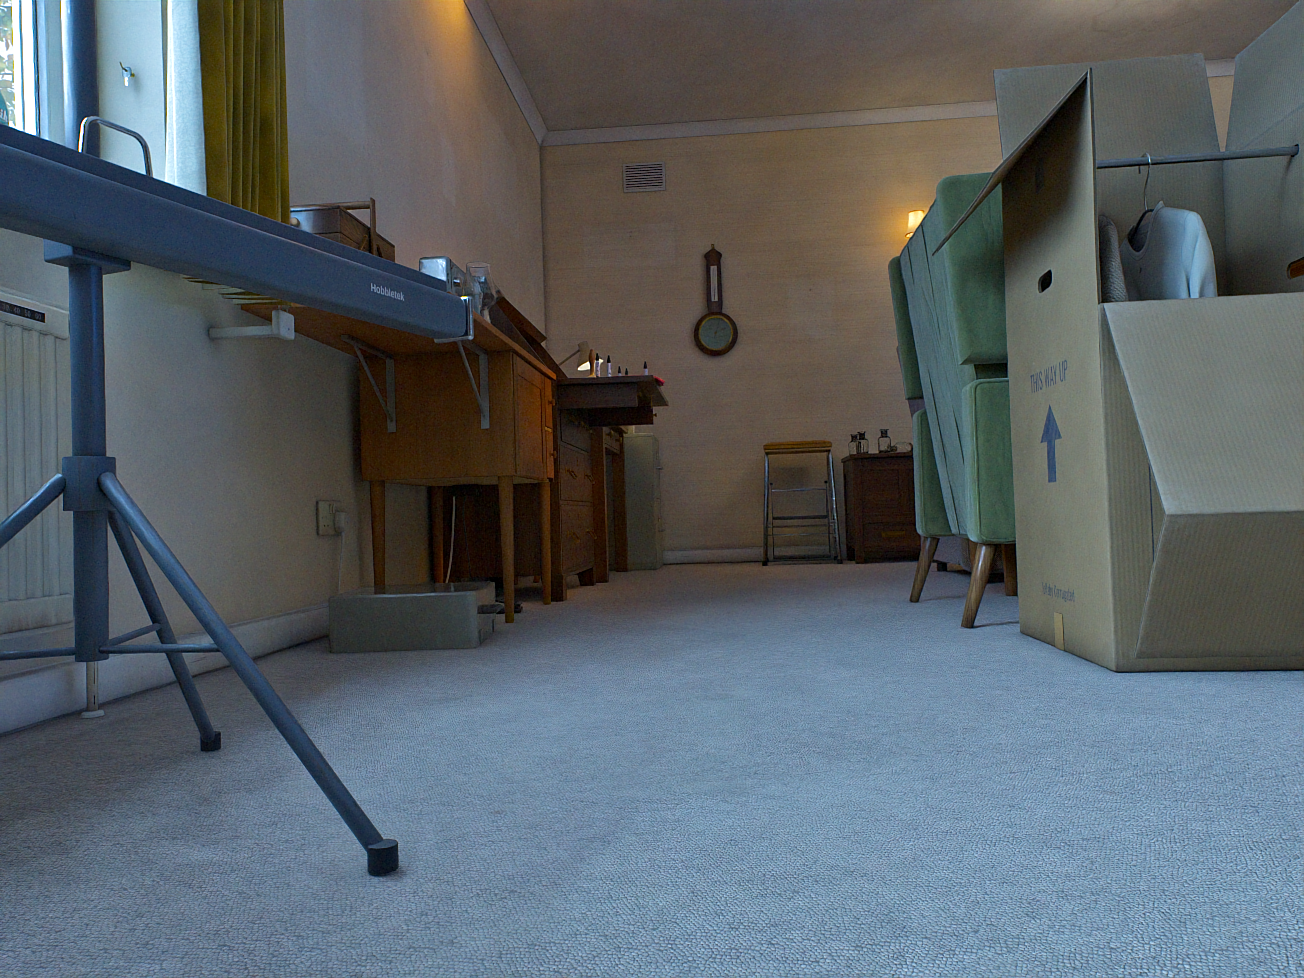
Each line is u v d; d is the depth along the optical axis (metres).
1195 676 1.564
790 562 5.423
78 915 0.734
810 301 5.596
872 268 5.571
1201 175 2.130
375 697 1.601
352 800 0.812
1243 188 2.048
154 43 1.886
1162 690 1.457
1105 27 4.702
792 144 5.629
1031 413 2.001
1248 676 1.553
